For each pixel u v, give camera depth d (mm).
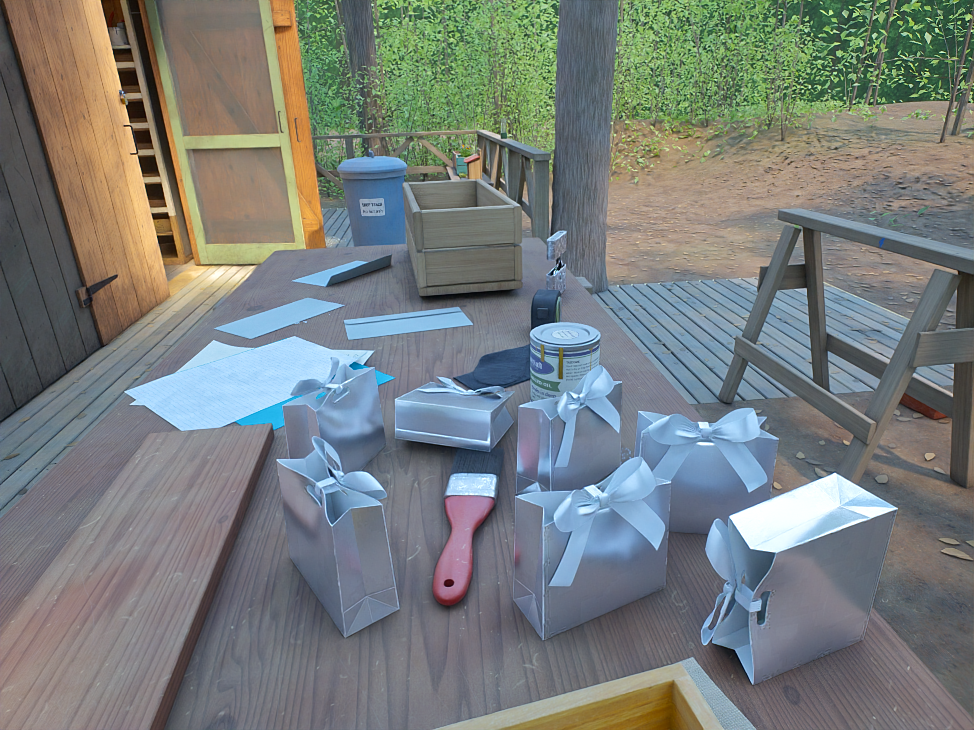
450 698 407
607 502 440
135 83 4926
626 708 336
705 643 417
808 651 419
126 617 456
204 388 874
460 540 532
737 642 432
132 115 5011
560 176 3685
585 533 438
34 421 2513
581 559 442
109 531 551
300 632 462
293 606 487
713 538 399
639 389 832
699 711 318
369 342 1032
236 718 398
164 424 781
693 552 530
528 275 1403
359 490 455
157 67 4444
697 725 316
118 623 451
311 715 398
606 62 3398
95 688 400
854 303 3610
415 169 7619
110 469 685
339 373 680
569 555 432
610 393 615
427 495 620
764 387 2595
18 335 2657
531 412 576
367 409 672
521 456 597
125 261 3585
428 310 1180
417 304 1223
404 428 693
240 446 685
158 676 407
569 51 3390
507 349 952
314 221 4802
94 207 3290
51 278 2913
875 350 2935
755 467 519
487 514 574
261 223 4819
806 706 393
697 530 552
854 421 1809
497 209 1180
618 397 623
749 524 396
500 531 564
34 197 2826
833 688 405
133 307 3644
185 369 941
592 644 443
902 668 417
